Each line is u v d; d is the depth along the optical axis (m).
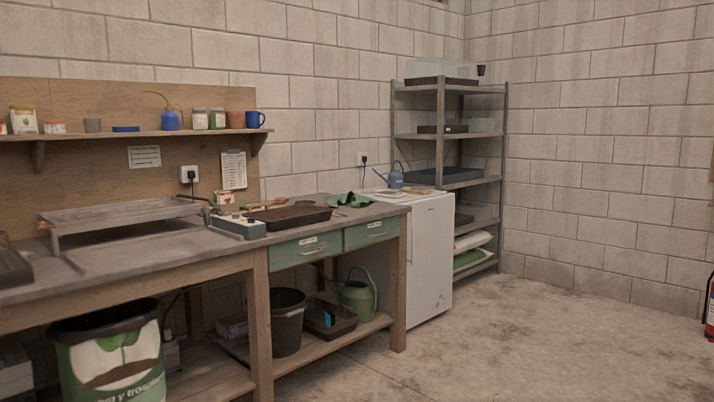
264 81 2.651
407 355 2.639
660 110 3.043
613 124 3.254
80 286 1.418
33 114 1.801
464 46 4.003
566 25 3.392
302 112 2.868
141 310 1.823
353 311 2.580
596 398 2.213
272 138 2.737
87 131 1.927
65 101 1.955
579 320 3.064
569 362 2.542
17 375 1.650
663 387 2.296
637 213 3.220
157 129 2.238
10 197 1.861
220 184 2.509
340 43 3.017
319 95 2.947
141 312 1.825
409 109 3.599
